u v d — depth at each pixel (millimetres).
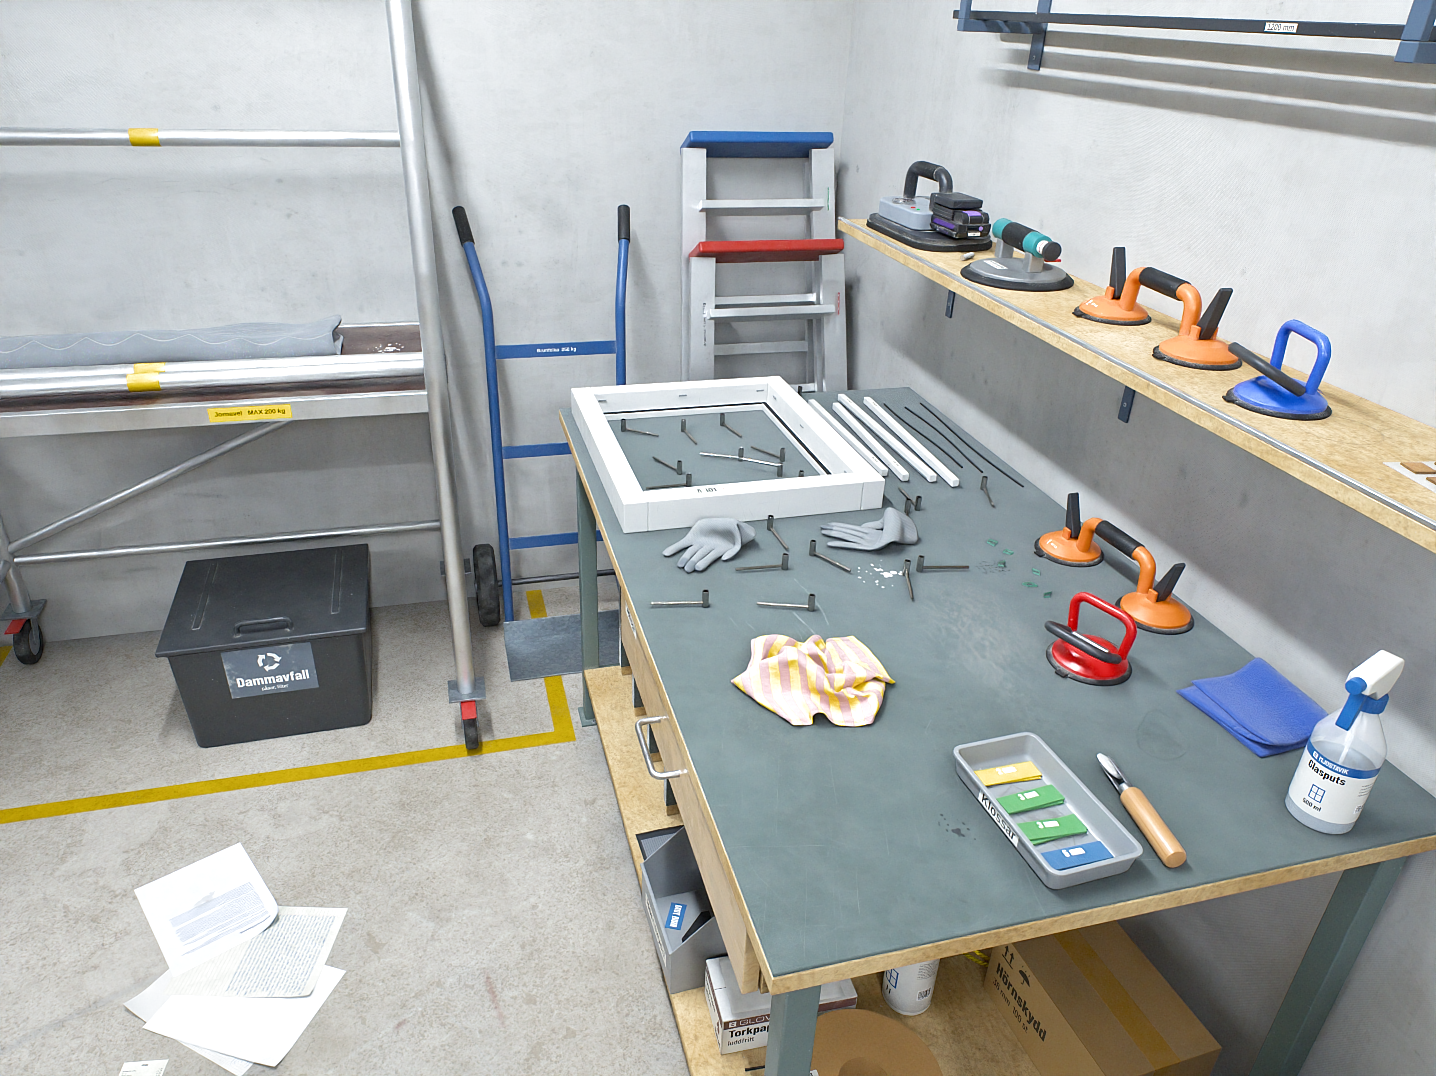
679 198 2755
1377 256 1251
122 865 2153
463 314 2746
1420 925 1282
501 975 1946
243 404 2067
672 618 1518
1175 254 1589
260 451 2774
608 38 2521
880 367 2690
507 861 2203
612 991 1924
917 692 1375
